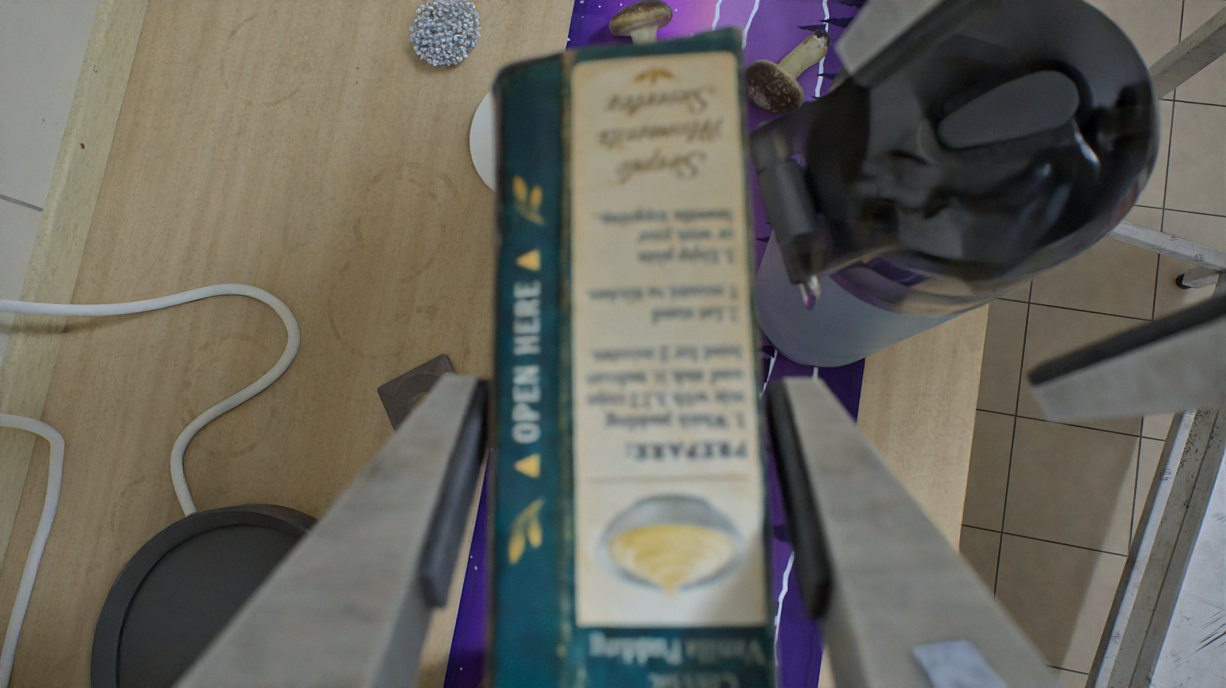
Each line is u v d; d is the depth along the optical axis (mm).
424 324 450
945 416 404
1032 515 1199
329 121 476
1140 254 1229
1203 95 1249
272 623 65
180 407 464
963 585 67
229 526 435
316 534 74
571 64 95
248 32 493
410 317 452
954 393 405
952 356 408
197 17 500
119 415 469
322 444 449
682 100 92
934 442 403
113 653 432
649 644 79
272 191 475
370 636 64
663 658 79
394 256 459
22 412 460
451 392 95
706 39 94
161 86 496
